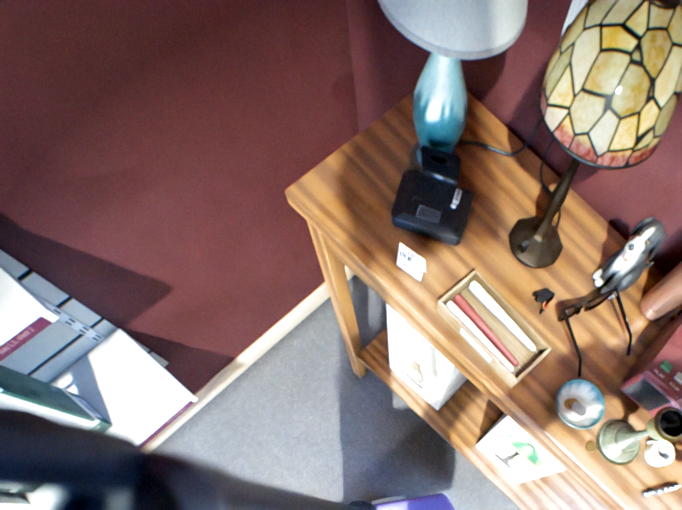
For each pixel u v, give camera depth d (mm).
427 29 399
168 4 541
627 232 679
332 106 854
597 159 415
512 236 630
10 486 66
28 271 635
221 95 671
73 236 651
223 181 784
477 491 1355
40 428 67
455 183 603
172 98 621
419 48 689
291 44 700
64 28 484
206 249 866
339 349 1354
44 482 71
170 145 666
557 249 636
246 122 736
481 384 687
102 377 808
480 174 650
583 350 632
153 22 542
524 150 670
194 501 94
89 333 784
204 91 648
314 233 676
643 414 632
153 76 583
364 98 867
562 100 390
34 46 476
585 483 699
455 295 600
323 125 871
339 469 1296
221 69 644
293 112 794
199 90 641
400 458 1332
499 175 656
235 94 687
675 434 508
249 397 1286
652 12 333
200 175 741
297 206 604
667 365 547
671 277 581
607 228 673
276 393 1300
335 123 891
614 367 637
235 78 669
